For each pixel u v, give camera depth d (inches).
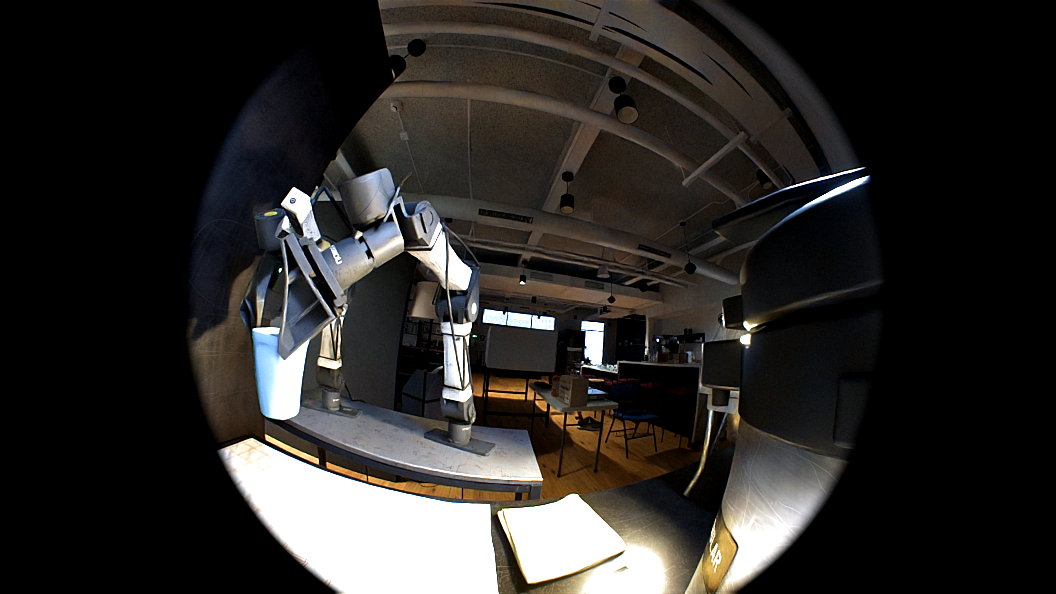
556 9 22.55
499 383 259.14
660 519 9.04
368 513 7.11
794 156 36.05
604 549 6.91
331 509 6.01
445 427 23.67
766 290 2.79
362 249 8.34
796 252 2.03
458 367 18.00
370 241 8.63
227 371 6.47
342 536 4.74
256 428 8.18
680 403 102.47
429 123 76.16
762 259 2.90
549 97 42.51
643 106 61.66
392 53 40.32
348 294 19.71
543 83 59.36
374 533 5.90
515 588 4.78
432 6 27.88
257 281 5.81
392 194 9.41
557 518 9.96
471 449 18.48
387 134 77.97
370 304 53.66
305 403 15.85
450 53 45.61
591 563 6.15
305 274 5.64
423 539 6.51
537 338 126.95
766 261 2.78
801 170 38.84
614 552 6.69
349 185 6.80
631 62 38.62
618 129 47.75
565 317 450.53
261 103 5.06
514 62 51.11
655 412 120.15
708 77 28.90
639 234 159.27
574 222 114.79
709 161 47.99
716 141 65.55
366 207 7.76
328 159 15.14
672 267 208.85
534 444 92.37
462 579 4.85
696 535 6.69
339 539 4.47
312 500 5.81
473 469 15.31
